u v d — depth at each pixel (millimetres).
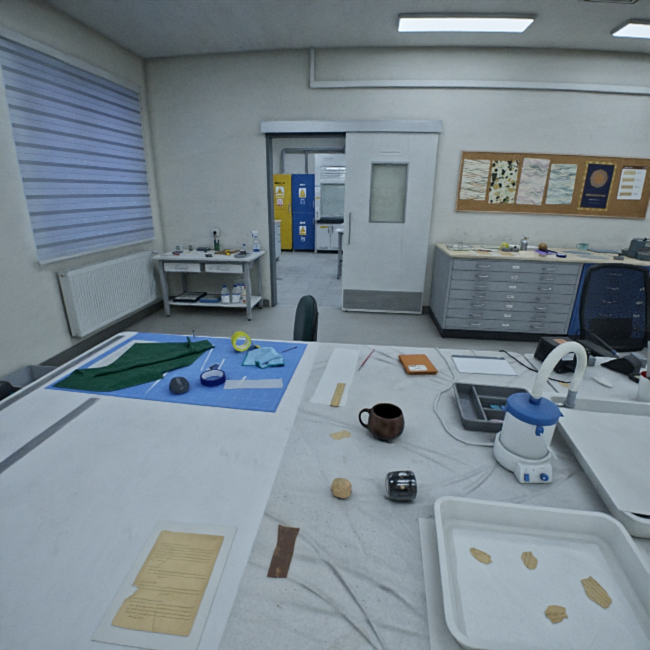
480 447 1037
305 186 9164
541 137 3905
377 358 1604
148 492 864
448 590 591
